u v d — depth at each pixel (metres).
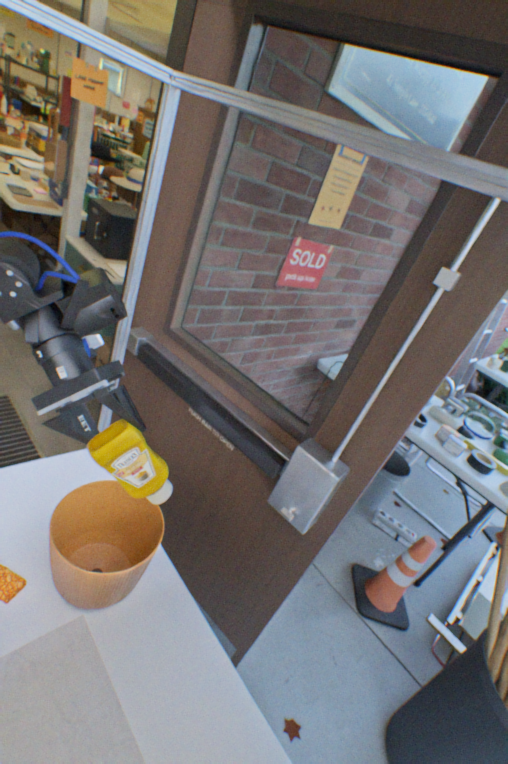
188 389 1.025
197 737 0.610
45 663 0.619
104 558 0.785
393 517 2.464
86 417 0.559
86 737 0.566
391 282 0.716
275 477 0.994
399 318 0.725
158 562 0.824
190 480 1.213
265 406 0.961
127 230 2.679
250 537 1.099
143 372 1.245
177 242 1.034
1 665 0.599
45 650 0.633
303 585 1.839
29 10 0.474
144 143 7.806
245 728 0.641
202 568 1.271
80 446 2.067
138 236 0.738
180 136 0.953
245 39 0.792
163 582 0.793
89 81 2.409
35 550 0.758
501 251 0.609
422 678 1.666
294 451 0.865
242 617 1.196
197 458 1.169
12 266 0.417
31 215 2.956
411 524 2.468
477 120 0.590
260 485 1.033
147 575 0.793
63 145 2.618
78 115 2.478
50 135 4.135
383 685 1.586
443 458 1.799
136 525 0.789
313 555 0.971
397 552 2.225
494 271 0.620
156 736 0.595
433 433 1.939
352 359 0.795
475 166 0.331
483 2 0.561
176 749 0.590
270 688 1.437
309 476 0.851
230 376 1.012
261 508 1.048
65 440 2.066
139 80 10.668
